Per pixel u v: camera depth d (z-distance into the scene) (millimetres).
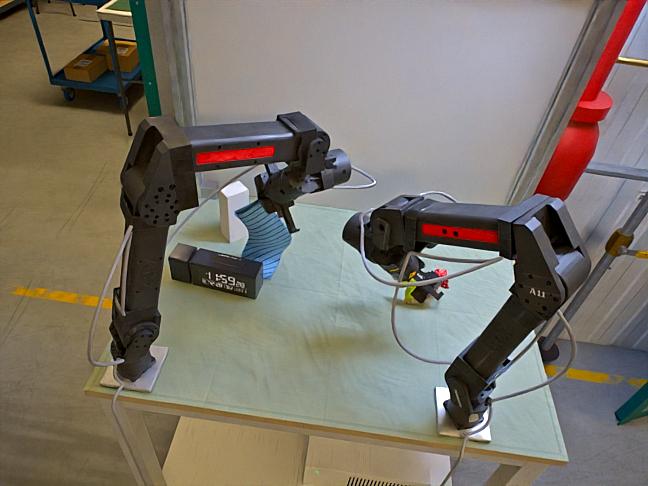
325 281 1067
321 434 865
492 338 681
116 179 2659
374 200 1232
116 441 1613
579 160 1241
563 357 2040
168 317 957
